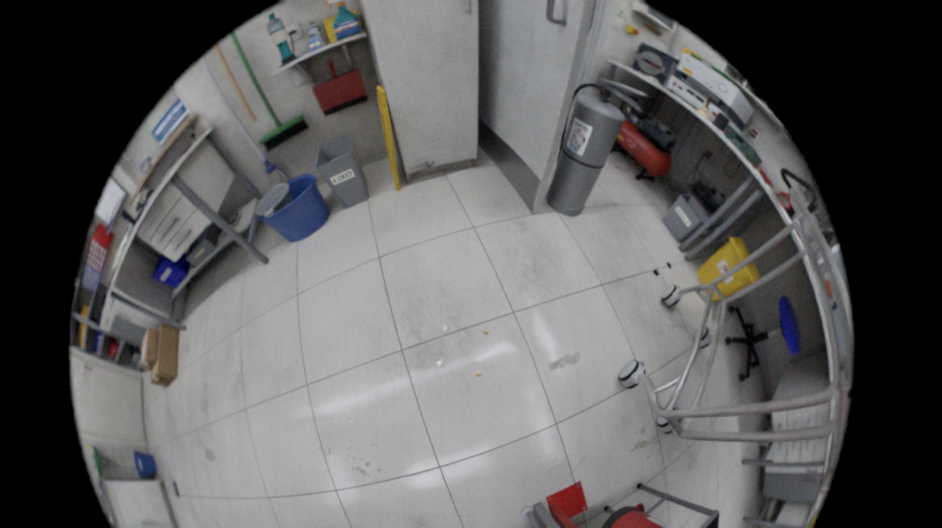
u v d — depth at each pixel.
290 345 0.916
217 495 0.734
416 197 1.073
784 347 0.539
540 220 1.018
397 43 0.320
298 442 0.821
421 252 0.989
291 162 0.891
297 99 0.531
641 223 1.027
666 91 0.357
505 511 0.750
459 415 0.836
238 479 0.769
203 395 0.873
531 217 1.023
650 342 0.871
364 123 0.879
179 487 0.708
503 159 0.998
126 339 0.523
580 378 0.851
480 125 1.003
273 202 0.866
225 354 0.922
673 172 1.060
